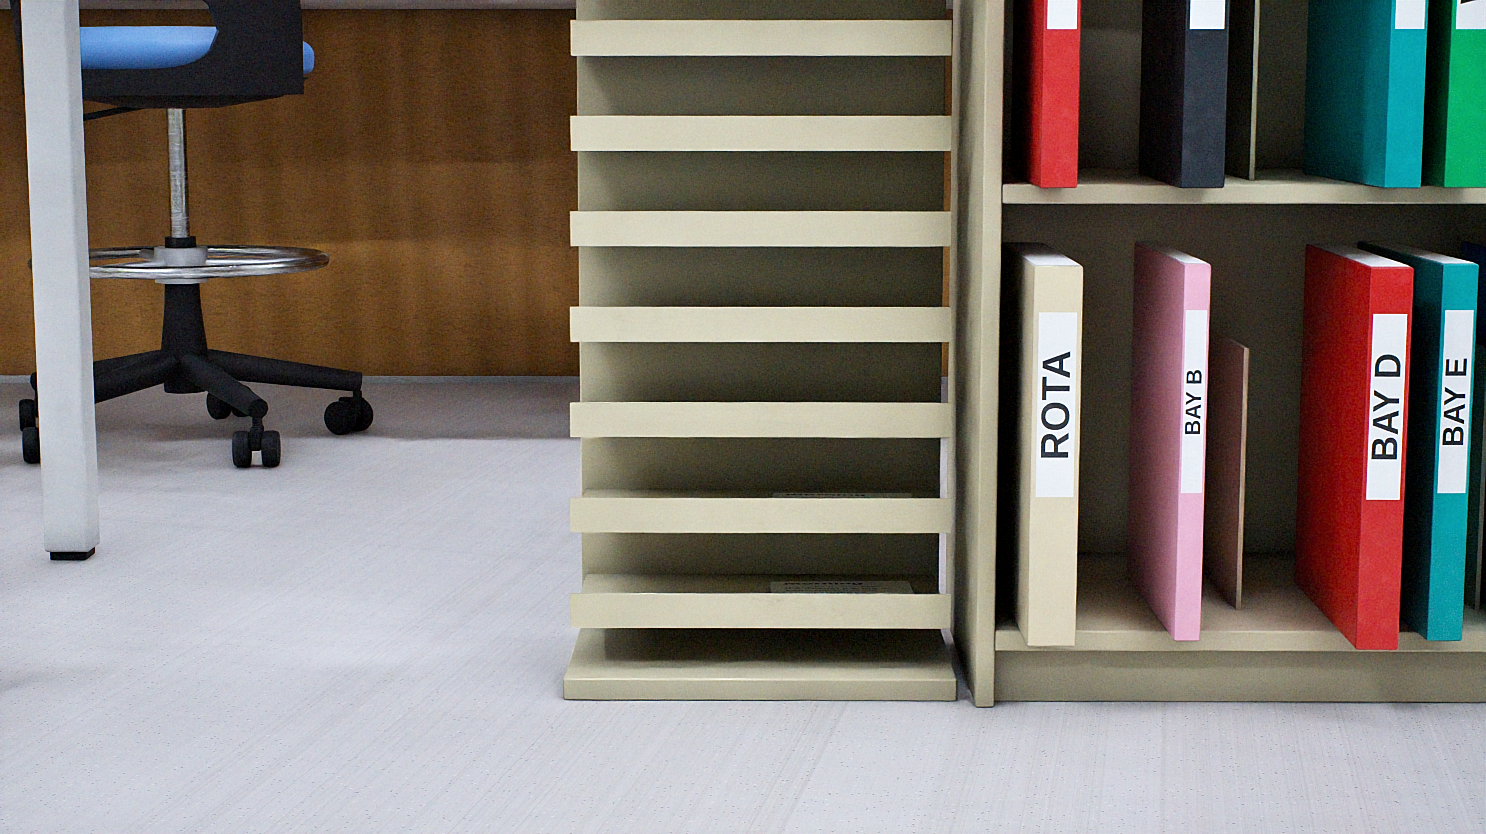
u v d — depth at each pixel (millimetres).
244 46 3237
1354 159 1988
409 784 1817
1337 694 2049
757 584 2217
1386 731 1962
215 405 3690
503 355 4127
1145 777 1834
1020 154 2065
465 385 4100
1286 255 2299
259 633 2302
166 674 2146
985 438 1999
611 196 2212
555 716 2007
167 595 2468
